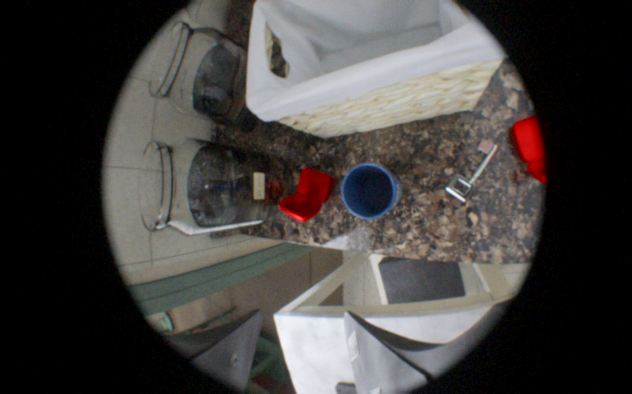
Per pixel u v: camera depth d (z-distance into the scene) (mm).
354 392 291
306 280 1383
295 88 167
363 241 278
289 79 236
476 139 211
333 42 263
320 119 235
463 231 215
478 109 210
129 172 263
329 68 291
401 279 761
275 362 1287
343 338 319
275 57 386
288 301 1463
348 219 291
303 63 255
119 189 248
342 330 321
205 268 357
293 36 225
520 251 181
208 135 386
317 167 323
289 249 575
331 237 305
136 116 270
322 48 263
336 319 328
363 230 279
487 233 202
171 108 321
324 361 336
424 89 168
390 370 55
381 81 144
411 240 245
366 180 275
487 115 205
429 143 238
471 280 709
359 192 264
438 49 109
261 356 1269
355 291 1189
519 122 184
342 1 201
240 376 74
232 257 422
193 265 346
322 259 1321
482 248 203
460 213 218
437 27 209
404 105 201
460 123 220
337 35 255
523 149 184
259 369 1075
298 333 369
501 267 808
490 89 202
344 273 640
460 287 649
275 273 1539
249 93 200
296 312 396
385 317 286
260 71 205
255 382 1250
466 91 169
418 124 246
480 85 153
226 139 403
